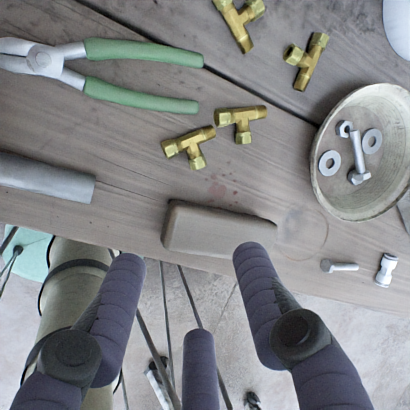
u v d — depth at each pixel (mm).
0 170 246
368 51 342
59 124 272
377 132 368
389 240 441
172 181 318
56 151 278
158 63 281
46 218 292
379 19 334
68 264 565
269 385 1733
